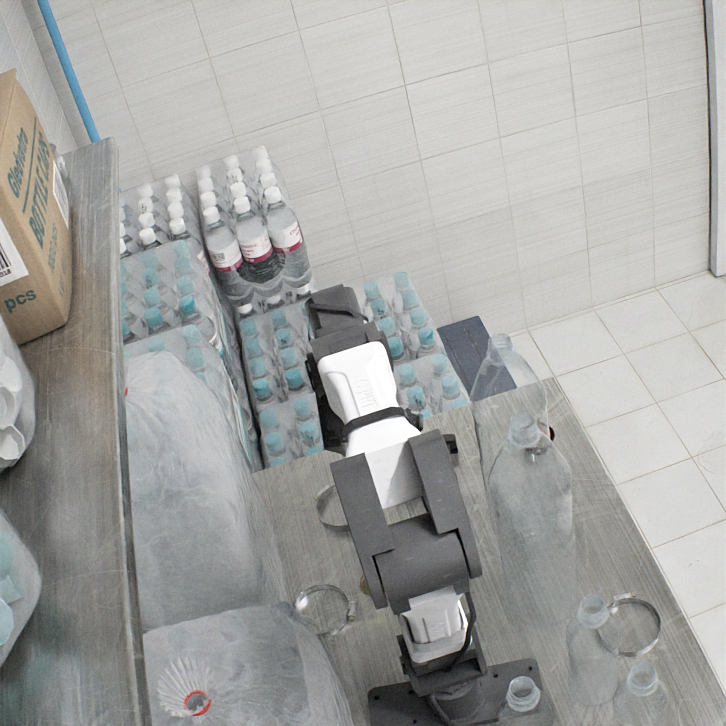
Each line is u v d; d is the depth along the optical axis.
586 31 2.137
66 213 0.821
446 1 2.024
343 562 1.224
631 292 2.693
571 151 2.347
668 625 1.045
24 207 0.668
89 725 0.451
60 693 0.469
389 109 2.171
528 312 2.655
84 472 0.592
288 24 1.985
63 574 0.532
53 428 0.632
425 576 0.725
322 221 2.326
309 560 1.239
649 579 1.098
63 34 1.876
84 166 0.927
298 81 2.078
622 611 1.075
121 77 1.974
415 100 2.170
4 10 1.631
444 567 0.724
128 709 0.455
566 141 2.325
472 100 2.200
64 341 0.705
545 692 1.022
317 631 1.153
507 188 2.380
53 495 0.583
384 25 2.033
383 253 2.425
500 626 1.101
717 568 1.970
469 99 2.197
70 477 0.592
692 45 2.212
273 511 1.315
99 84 1.971
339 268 2.425
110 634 0.493
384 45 2.065
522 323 2.675
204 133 2.107
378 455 0.741
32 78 1.750
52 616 0.510
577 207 2.462
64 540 0.552
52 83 1.938
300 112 2.128
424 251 2.448
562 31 2.126
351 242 2.383
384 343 0.923
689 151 2.420
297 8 1.965
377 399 0.804
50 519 0.568
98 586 0.520
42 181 0.749
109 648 0.486
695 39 2.202
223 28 1.957
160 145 2.101
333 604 1.178
